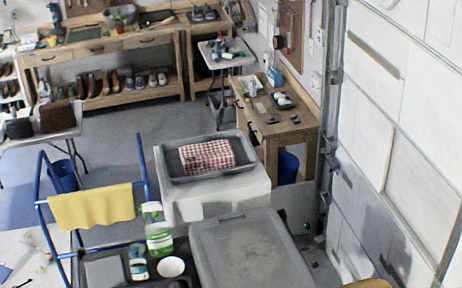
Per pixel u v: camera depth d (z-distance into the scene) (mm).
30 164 4492
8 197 4083
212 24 4875
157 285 1759
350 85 2588
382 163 2374
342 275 3171
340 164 2925
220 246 1841
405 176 2235
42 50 4551
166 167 2285
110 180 4252
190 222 2258
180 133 4832
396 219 2313
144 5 5185
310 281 1676
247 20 4664
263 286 1670
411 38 1904
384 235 2468
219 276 1720
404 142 2196
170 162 2393
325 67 2719
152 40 4798
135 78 5402
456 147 1729
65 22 5021
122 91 5160
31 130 3506
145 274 1805
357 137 2616
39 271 2425
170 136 4795
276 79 3625
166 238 1876
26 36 4674
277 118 3299
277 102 3469
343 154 2853
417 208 2161
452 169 1778
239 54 4517
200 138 2497
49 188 4179
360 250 2822
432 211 2032
